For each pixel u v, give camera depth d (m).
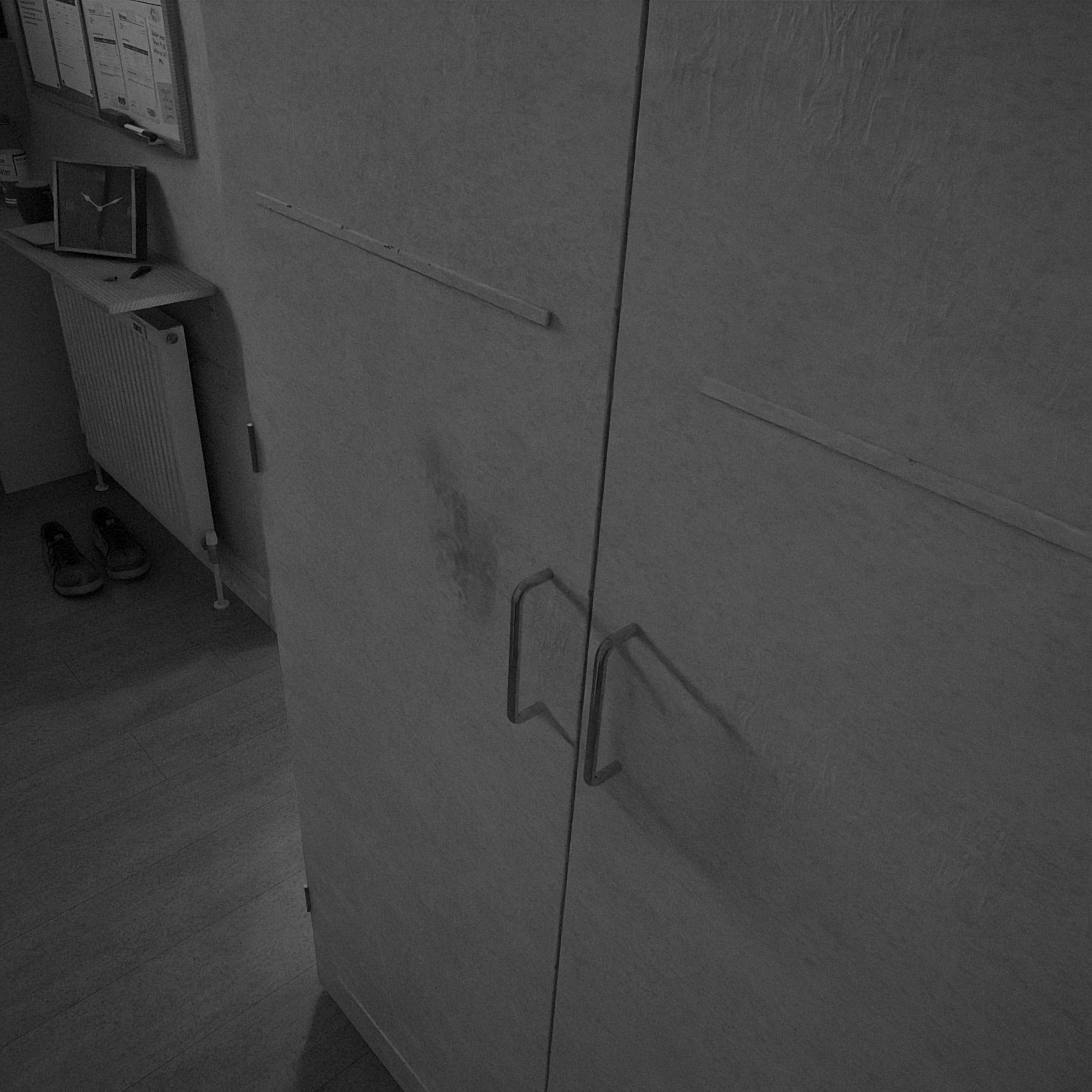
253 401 1.094
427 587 0.937
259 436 1.113
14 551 2.753
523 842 0.961
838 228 0.496
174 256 2.236
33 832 1.926
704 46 0.519
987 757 0.533
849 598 0.567
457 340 0.770
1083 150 0.403
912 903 0.608
